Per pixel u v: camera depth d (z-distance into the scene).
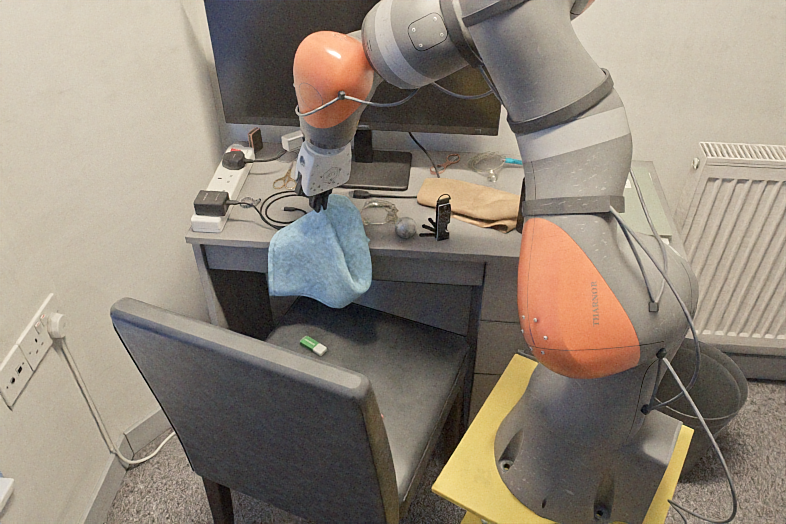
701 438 1.629
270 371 0.917
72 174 1.382
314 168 1.217
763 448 1.885
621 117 0.804
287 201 1.489
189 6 1.453
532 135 0.815
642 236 0.856
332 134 1.145
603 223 0.791
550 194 0.811
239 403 1.038
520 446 1.051
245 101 1.466
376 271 1.441
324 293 1.443
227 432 1.159
